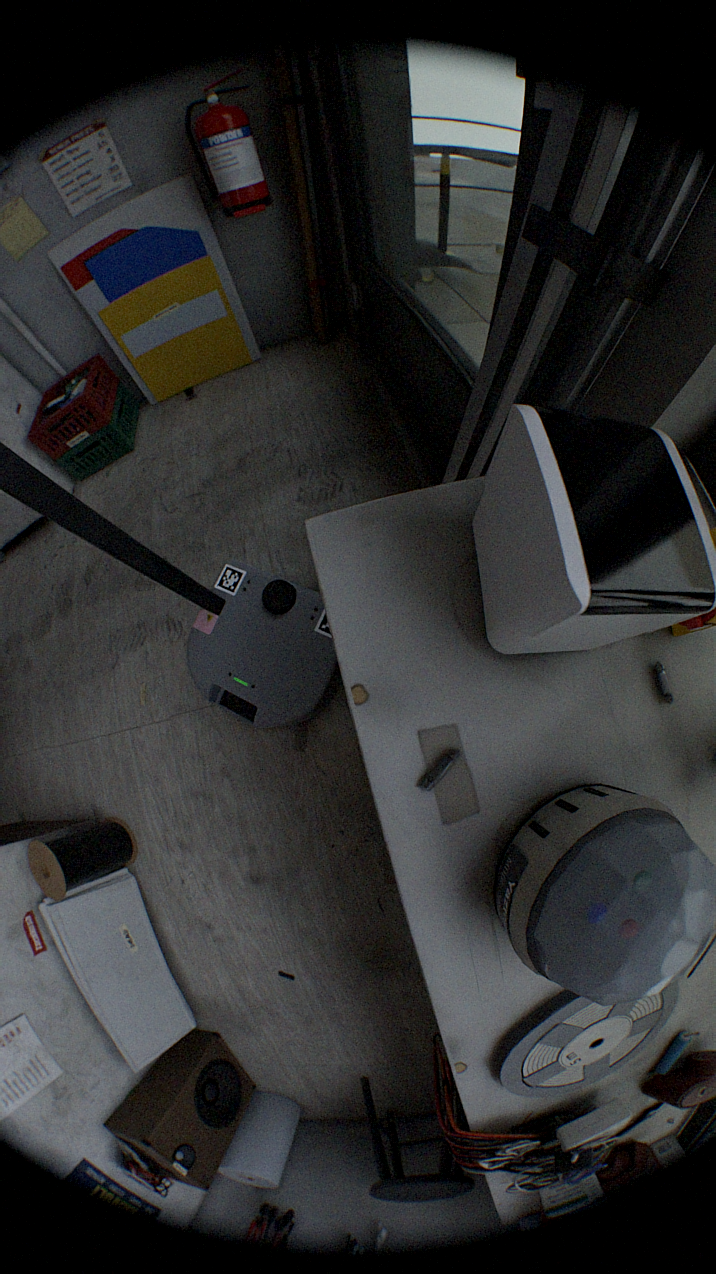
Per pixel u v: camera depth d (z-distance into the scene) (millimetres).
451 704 211
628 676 200
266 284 825
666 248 60
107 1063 346
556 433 111
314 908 747
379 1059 615
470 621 219
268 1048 649
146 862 805
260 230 601
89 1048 342
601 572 100
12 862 497
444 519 233
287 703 684
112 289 593
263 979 712
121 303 656
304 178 401
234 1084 543
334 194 473
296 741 829
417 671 217
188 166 287
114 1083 305
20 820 869
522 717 205
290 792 809
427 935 184
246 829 801
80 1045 327
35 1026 264
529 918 129
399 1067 599
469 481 236
